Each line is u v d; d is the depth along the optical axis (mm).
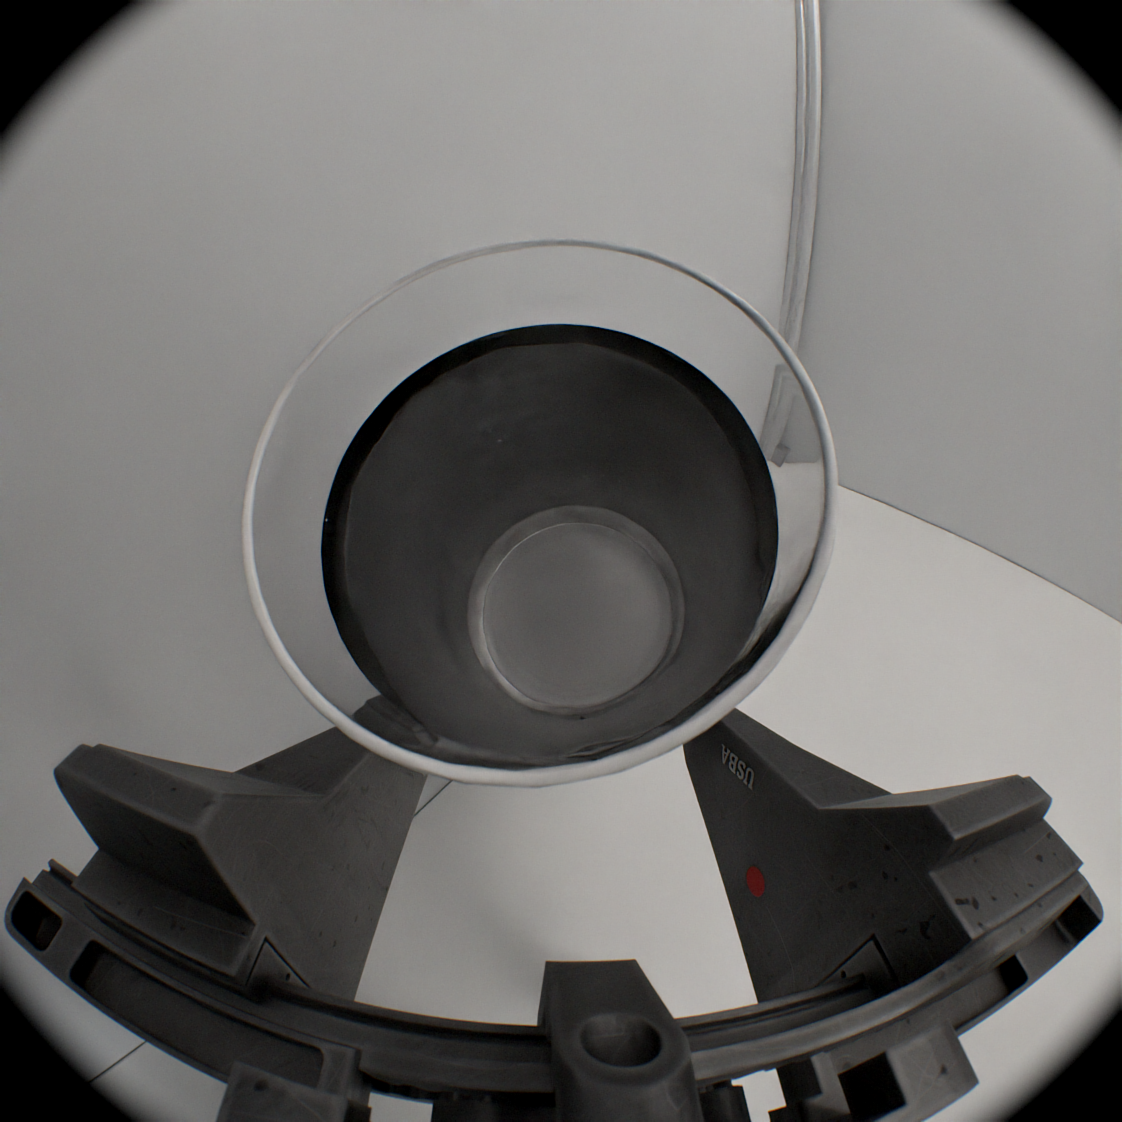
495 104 89
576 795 216
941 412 345
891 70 177
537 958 150
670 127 149
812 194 297
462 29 66
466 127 88
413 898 170
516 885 178
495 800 213
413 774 85
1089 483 253
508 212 115
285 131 56
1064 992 65
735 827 77
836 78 214
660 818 204
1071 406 240
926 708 236
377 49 56
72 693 62
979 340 282
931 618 299
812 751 226
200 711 95
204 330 67
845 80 211
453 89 77
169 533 77
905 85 180
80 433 53
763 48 170
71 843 60
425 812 206
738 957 144
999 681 242
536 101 97
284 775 54
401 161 81
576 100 107
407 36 58
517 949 154
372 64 59
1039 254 195
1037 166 147
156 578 77
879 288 324
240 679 105
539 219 125
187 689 91
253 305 74
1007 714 219
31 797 50
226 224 59
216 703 100
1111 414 209
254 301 74
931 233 259
